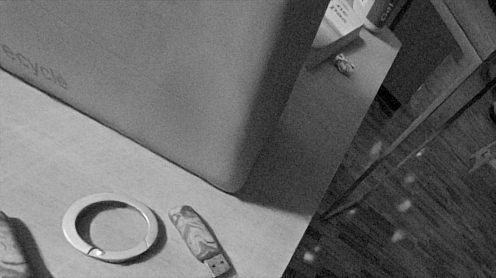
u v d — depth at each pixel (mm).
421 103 2946
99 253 125
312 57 275
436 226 2177
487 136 3959
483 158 2914
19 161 125
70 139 140
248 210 184
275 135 224
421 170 2379
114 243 134
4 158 122
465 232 2433
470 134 3536
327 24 303
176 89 119
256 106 116
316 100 274
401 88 2314
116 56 112
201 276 152
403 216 1958
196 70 110
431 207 2242
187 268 149
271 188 202
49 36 112
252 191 191
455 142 3113
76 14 102
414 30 1978
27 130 131
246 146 138
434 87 3389
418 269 1832
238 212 179
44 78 130
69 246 124
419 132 2643
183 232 147
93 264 127
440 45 1995
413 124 895
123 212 141
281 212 199
